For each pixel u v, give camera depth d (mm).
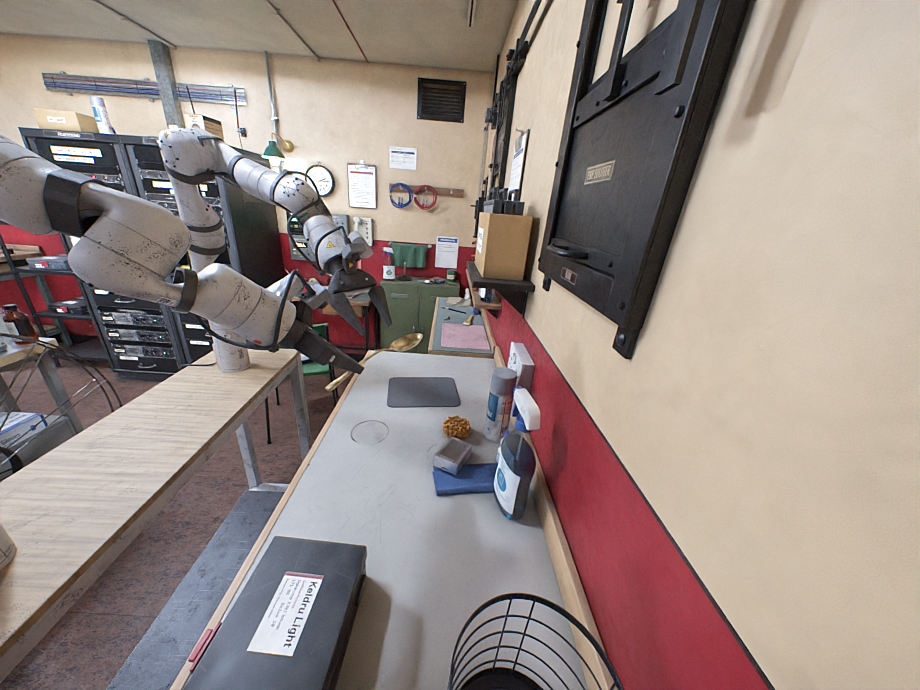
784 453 215
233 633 384
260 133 2378
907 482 157
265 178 675
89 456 712
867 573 169
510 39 1592
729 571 248
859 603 172
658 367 347
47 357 1257
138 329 2383
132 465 698
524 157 1057
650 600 333
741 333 252
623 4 406
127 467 692
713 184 289
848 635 175
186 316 2339
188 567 1323
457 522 625
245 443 1436
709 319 284
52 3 1749
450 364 1262
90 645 1074
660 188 324
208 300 367
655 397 348
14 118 2344
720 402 267
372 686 402
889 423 165
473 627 468
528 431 582
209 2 1643
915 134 162
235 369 1092
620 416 412
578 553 500
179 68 2224
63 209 291
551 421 659
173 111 2269
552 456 640
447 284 2605
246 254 2237
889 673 158
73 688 978
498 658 437
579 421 530
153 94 2268
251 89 2271
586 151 541
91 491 631
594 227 492
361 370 577
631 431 387
